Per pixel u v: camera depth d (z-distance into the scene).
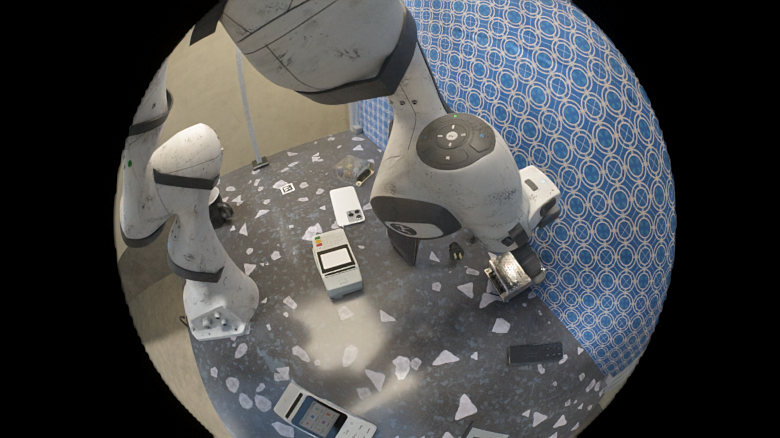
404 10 0.137
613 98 0.226
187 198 0.282
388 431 0.339
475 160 0.207
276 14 0.084
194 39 0.073
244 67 0.991
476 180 0.215
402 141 0.308
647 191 0.225
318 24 0.097
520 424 0.323
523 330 0.475
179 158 0.251
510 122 0.439
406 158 0.262
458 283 0.561
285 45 0.104
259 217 0.686
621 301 0.313
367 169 0.811
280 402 0.326
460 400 0.381
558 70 0.296
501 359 0.434
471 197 0.231
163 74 0.120
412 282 0.563
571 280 0.430
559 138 0.360
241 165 1.346
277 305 0.507
